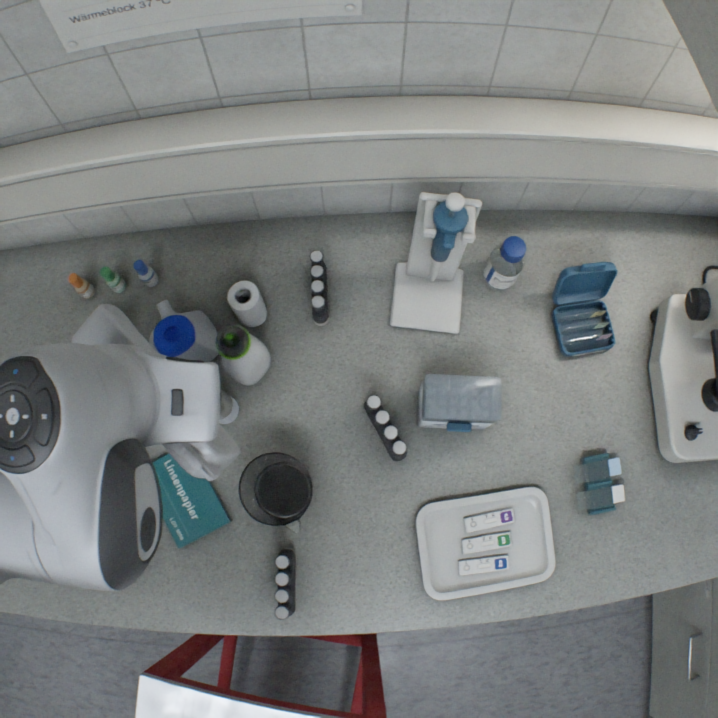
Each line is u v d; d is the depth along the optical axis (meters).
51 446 0.298
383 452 0.785
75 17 0.429
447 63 0.553
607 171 0.663
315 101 0.602
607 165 0.649
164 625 0.721
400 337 0.827
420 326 0.823
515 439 0.787
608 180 0.683
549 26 0.489
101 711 1.452
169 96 0.573
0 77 0.484
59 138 0.599
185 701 0.740
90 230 0.853
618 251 0.862
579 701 1.456
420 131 0.591
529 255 0.859
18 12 0.404
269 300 0.843
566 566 0.739
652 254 0.861
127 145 0.592
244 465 0.782
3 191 0.611
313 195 0.817
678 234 0.871
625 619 1.523
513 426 0.792
